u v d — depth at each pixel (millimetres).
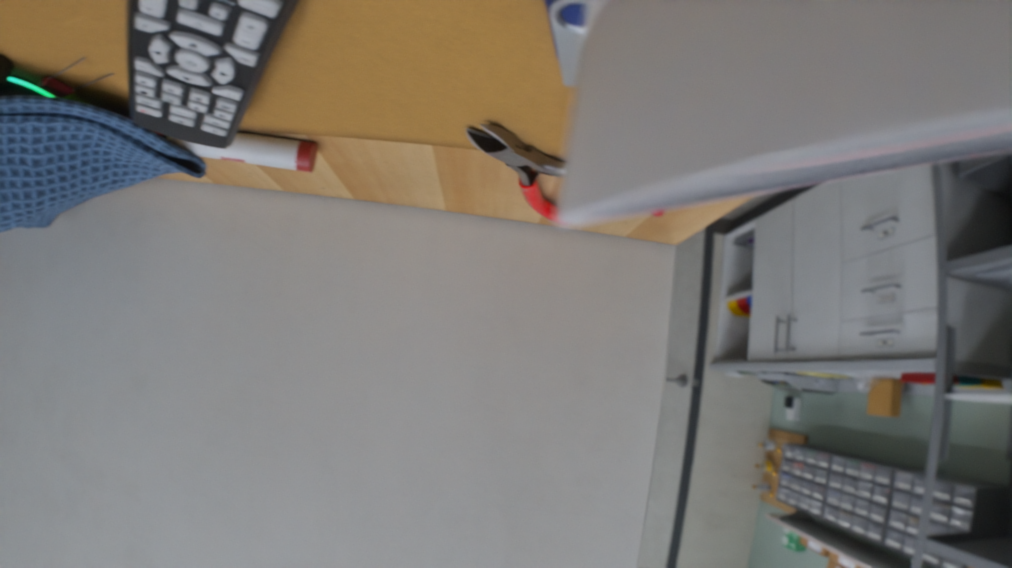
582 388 365
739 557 2596
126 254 369
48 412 348
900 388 1646
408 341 367
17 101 184
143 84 163
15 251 367
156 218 374
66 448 345
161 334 361
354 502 349
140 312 363
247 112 238
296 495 348
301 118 241
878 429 1825
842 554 1617
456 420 360
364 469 353
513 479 355
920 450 1563
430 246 377
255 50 147
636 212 81
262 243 374
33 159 211
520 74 181
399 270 374
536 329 370
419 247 376
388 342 366
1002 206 1247
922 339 1259
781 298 2135
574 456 358
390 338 367
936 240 1212
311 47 176
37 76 200
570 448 359
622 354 369
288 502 347
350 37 167
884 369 1377
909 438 1635
